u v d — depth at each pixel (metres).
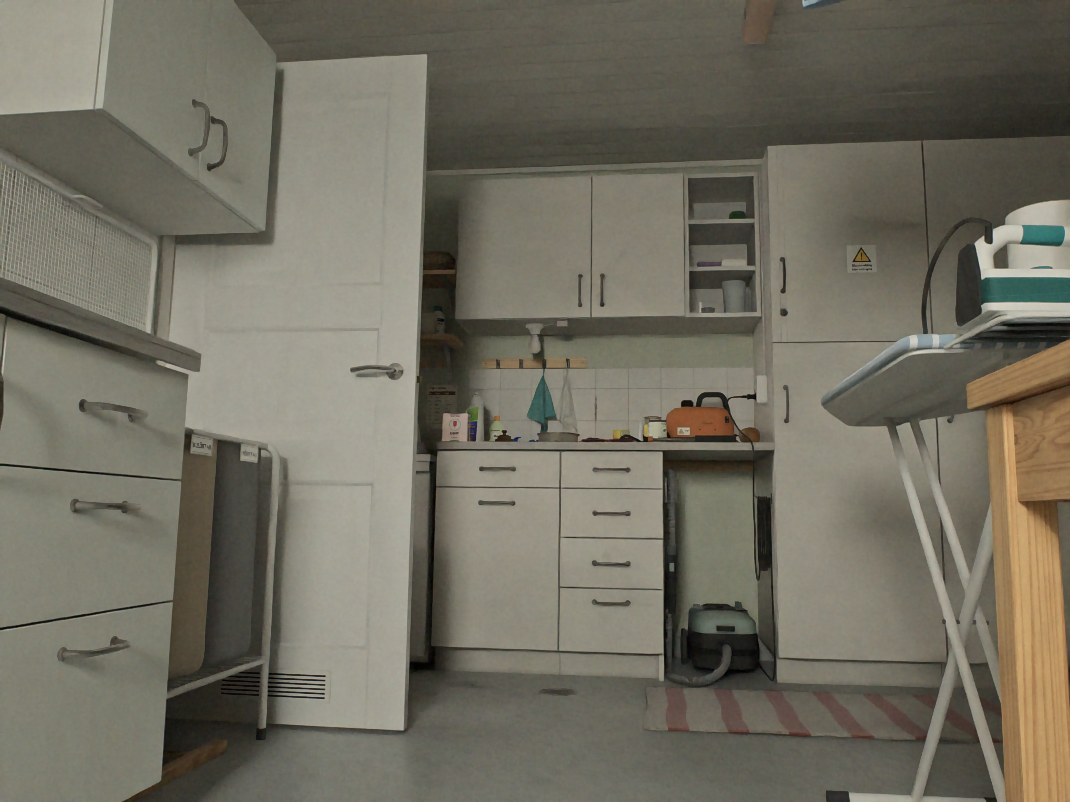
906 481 1.795
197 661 2.044
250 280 2.643
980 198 3.330
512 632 3.323
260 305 2.616
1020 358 1.305
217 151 2.246
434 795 1.867
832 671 3.224
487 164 4.194
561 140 3.915
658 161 4.128
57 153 1.990
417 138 2.628
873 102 3.507
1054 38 3.014
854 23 2.953
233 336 2.624
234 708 2.453
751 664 3.297
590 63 3.248
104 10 1.804
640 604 3.278
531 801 1.837
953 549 1.658
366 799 1.832
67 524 1.289
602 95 3.492
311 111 2.693
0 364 1.161
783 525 3.253
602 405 4.000
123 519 1.429
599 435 3.982
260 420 2.569
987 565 1.459
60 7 1.814
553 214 3.800
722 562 3.843
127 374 1.441
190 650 2.008
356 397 2.542
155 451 1.524
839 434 3.273
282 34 3.076
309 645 2.459
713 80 3.357
